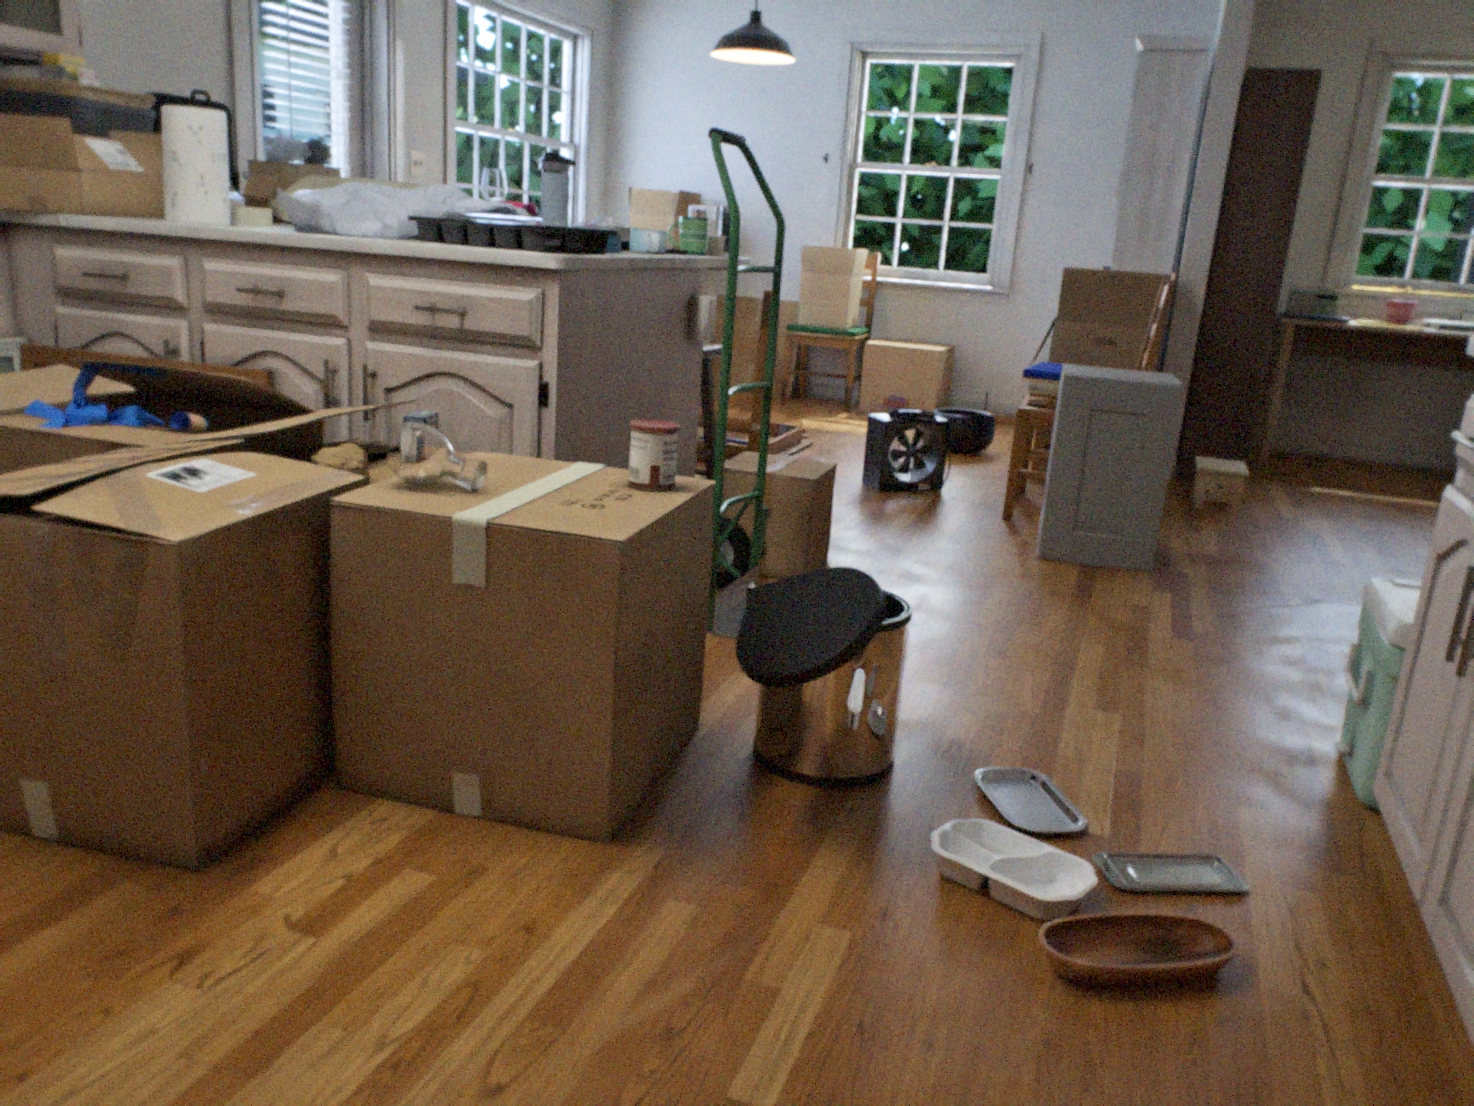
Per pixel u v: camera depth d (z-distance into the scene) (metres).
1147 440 3.769
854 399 7.446
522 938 1.668
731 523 3.274
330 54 5.170
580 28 7.037
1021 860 1.892
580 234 2.732
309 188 3.826
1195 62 5.293
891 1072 1.452
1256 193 5.184
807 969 1.645
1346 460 6.539
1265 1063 1.518
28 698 1.747
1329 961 1.754
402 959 1.602
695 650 2.288
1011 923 1.793
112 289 3.022
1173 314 5.385
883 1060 1.472
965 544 4.069
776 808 2.100
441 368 2.749
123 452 2.101
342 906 1.712
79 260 3.036
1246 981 1.690
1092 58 6.550
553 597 1.849
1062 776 2.312
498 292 2.661
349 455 2.295
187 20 4.321
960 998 1.605
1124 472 3.819
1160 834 2.106
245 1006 1.486
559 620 1.857
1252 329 5.317
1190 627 3.322
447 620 1.909
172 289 2.958
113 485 1.784
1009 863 1.889
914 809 2.133
